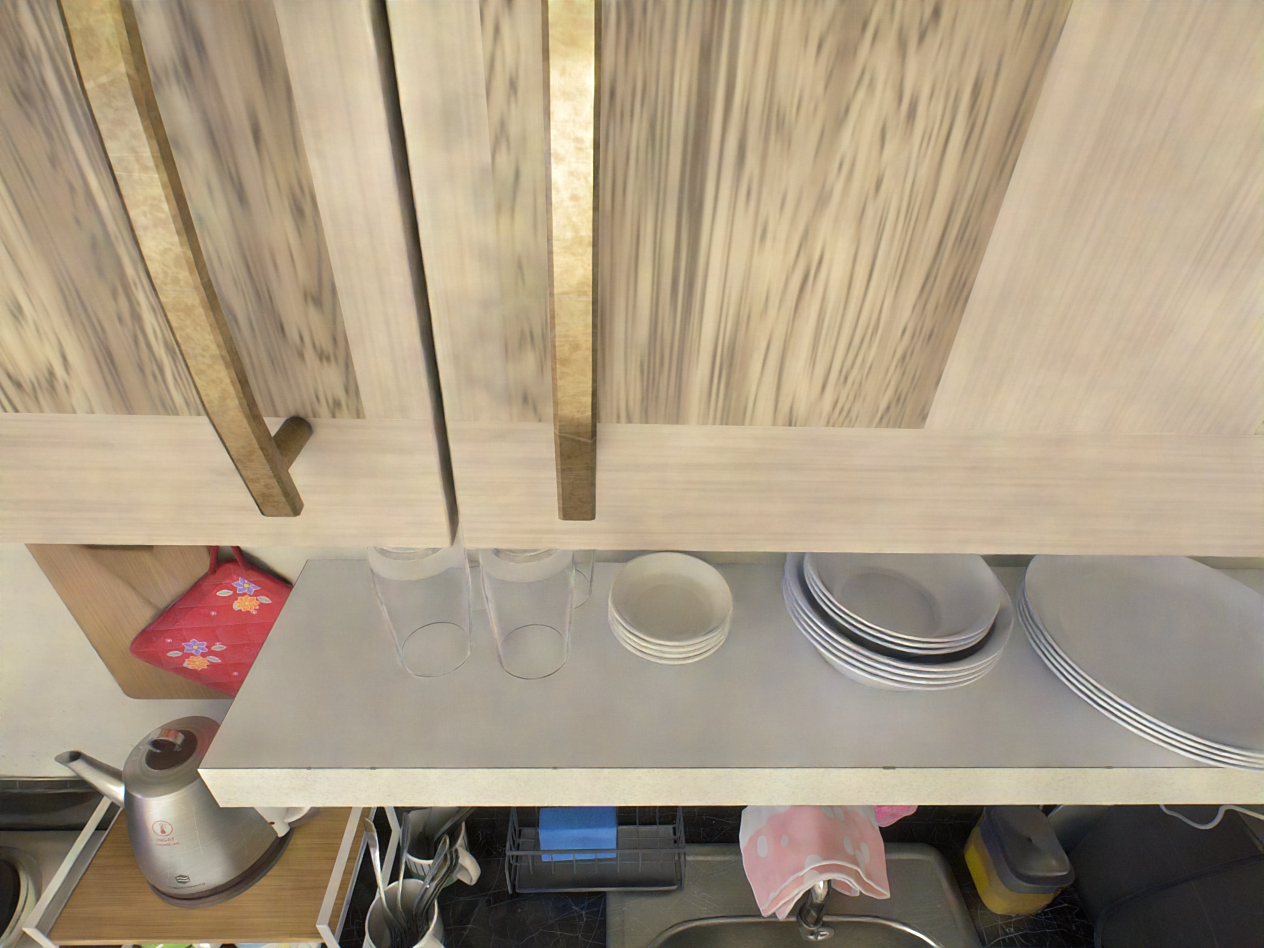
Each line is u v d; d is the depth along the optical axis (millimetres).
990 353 212
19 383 211
